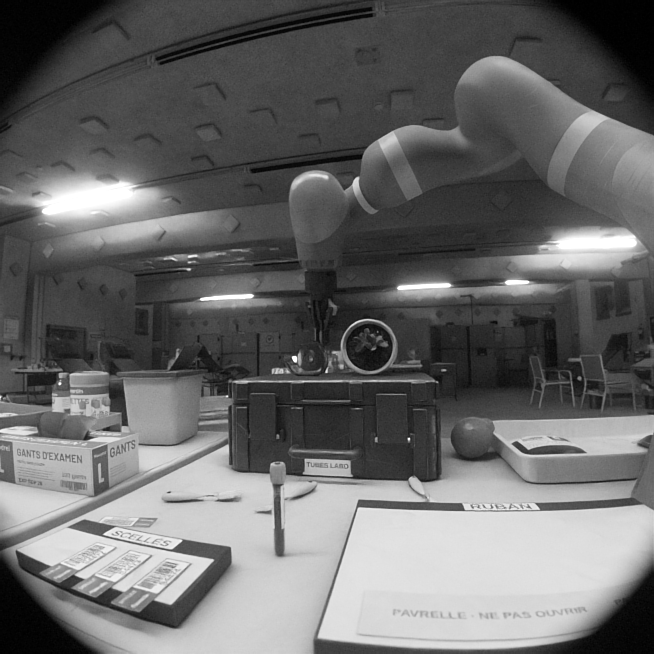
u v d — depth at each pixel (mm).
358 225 6796
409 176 642
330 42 3309
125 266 11430
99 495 504
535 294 16076
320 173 701
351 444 591
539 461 517
